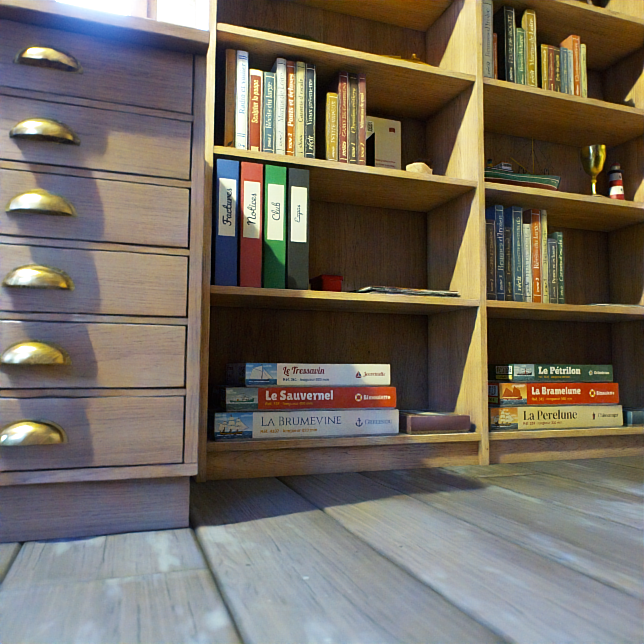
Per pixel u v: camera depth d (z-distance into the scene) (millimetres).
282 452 1438
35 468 879
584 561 808
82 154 935
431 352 1887
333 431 1491
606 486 1333
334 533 938
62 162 924
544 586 715
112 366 926
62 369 901
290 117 1540
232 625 604
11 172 898
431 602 663
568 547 871
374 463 1518
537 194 1741
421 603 660
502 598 677
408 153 1939
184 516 966
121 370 930
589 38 2027
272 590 696
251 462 1410
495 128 2026
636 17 1934
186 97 998
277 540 899
